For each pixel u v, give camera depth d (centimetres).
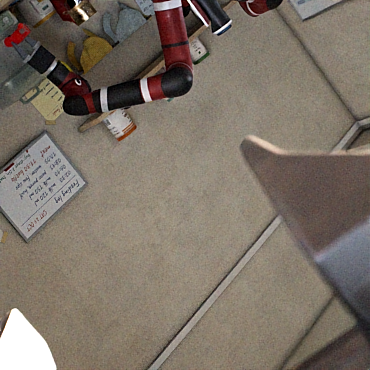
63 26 378.6
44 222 353.8
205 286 398.4
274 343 416.1
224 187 416.3
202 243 402.1
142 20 397.9
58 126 367.9
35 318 343.9
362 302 11.1
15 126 355.3
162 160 397.6
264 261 422.3
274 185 14.3
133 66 397.7
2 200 344.3
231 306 405.1
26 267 346.1
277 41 456.1
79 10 349.0
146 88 309.2
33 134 359.8
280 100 449.2
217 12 299.9
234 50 436.8
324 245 11.0
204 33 427.1
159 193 393.1
